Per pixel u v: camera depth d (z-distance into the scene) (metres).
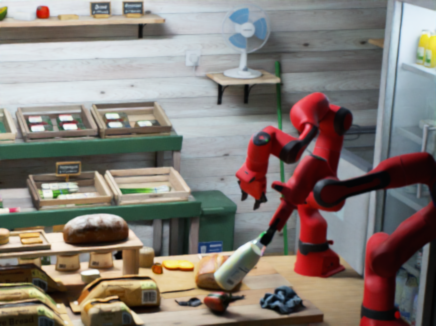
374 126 6.829
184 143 6.630
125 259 4.537
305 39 6.620
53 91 6.350
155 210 5.916
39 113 6.278
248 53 6.574
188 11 6.401
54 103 6.372
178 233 6.499
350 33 6.677
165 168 6.181
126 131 6.116
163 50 6.433
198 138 6.642
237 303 4.334
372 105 6.849
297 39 6.608
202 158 6.685
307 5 6.562
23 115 6.256
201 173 6.712
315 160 4.020
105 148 6.118
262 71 6.552
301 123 4.489
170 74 6.485
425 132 5.211
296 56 6.638
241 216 6.858
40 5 6.146
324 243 4.794
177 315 4.218
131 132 6.127
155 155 6.582
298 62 6.652
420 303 5.463
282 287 4.345
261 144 4.295
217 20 6.458
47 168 6.474
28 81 6.299
